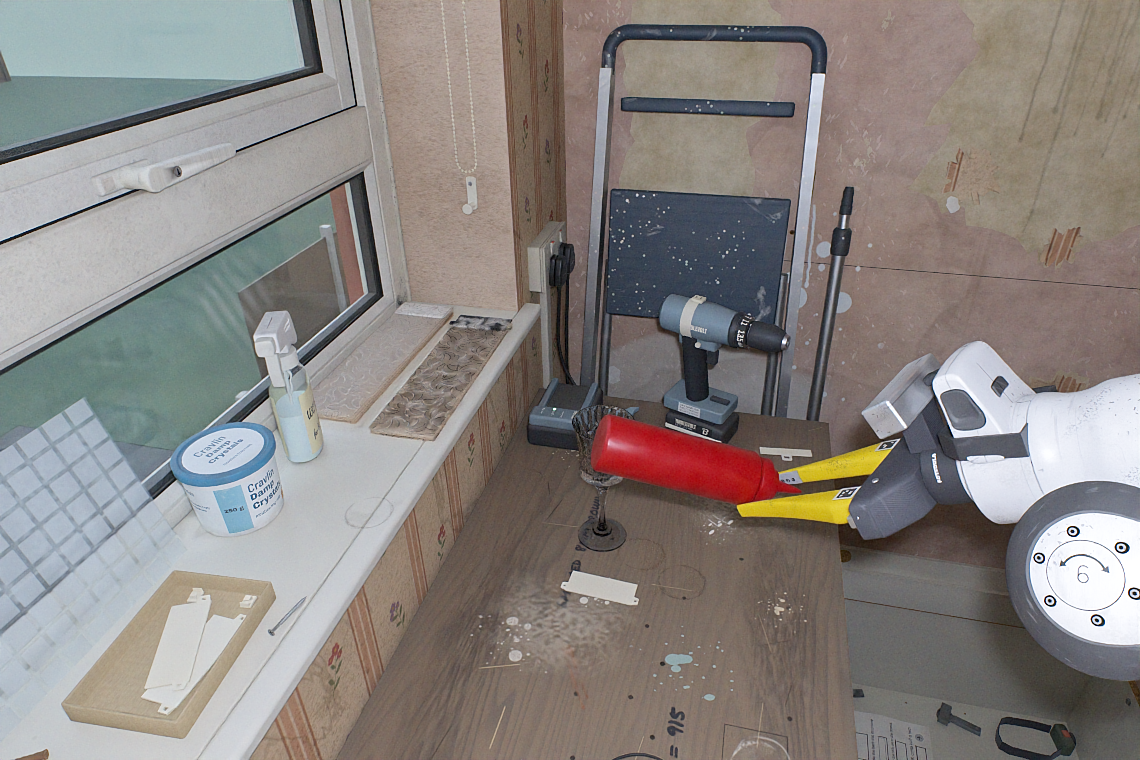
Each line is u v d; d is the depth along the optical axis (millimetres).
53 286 613
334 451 898
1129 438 425
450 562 1010
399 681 846
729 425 1223
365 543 758
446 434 927
